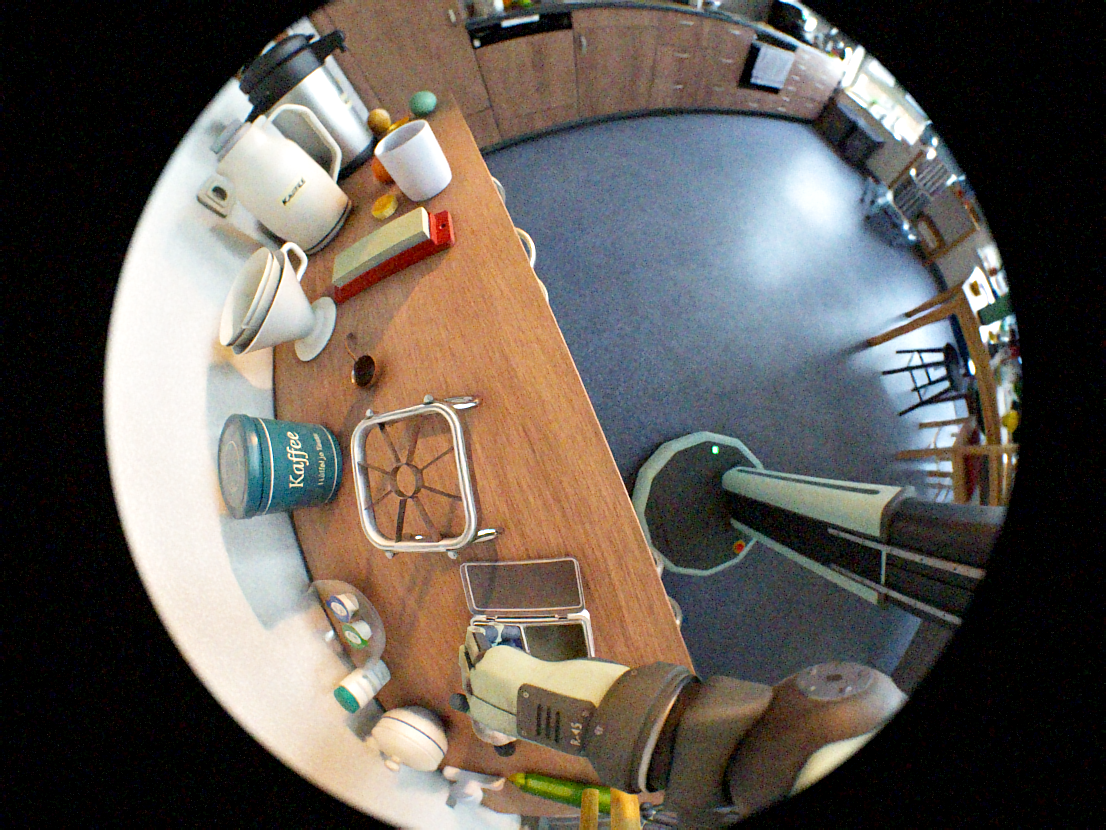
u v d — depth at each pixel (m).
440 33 0.536
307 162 0.211
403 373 0.263
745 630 0.866
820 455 0.971
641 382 1.116
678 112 1.444
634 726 0.052
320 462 0.220
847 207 1.175
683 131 1.387
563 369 0.247
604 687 0.079
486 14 0.506
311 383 0.278
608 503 0.223
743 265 1.163
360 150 0.338
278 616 0.162
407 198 0.316
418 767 0.108
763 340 1.091
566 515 0.225
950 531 0.092
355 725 0.140
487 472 0.238
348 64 0.467
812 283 1.110
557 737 0.064
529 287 0.265
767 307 1.115
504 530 0.210
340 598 0.200
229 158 0.101
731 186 1.261
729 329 1.116
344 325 0.286
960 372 0.496
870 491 0.269
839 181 1.224
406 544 0.161
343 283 0.271
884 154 0.892
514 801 0.137
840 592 0.812
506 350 0.256
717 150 1.330
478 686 0.091
